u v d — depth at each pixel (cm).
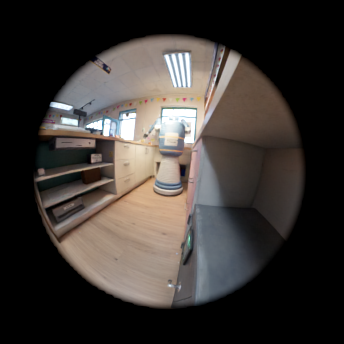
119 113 309.0
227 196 44.3
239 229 25.0
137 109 288.2
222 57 37.6
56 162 53.6
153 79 178.2
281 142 17.4
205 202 47.9
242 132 24.2
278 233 15.8
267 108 8.0
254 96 7.2
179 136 138.4
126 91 224.8
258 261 10.3
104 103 276.3
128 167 135.9
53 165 50.1
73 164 76.9
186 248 29.9
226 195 44.4
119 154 111.3
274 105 6.3
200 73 140.0
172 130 134.9
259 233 20.1
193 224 36.3
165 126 136.9
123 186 127.7
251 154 37.0
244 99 9.0
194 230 31.2
